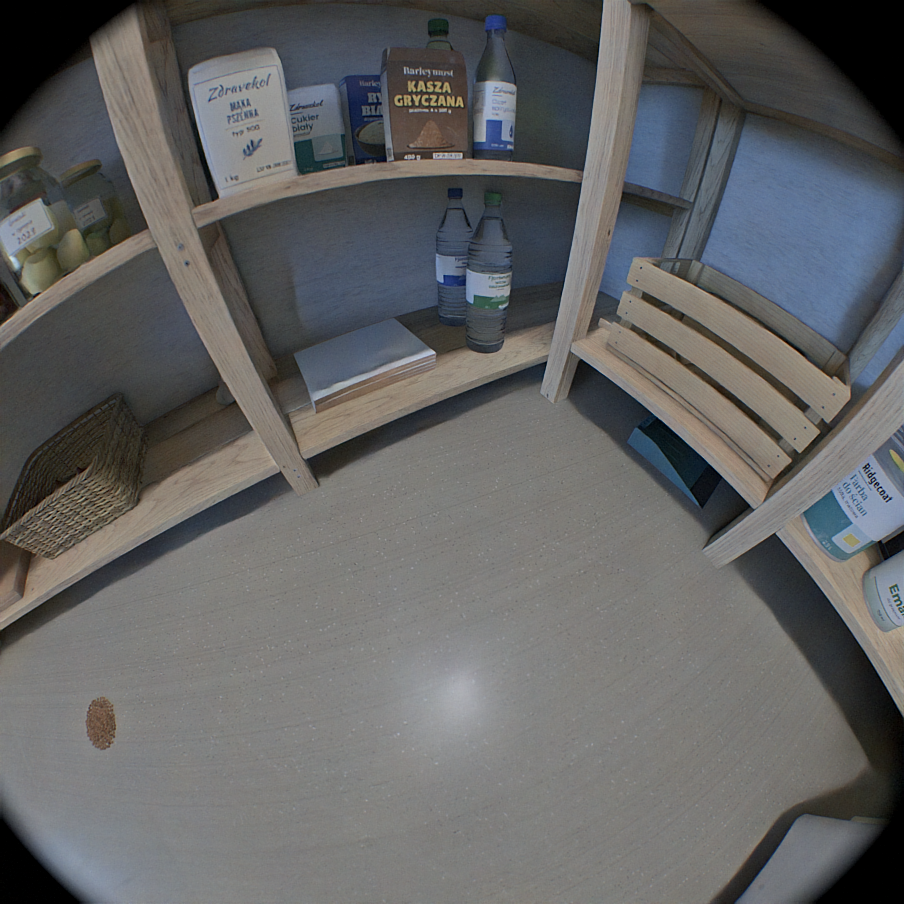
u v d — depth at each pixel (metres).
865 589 0.216
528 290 0.874
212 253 0.401
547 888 0.186
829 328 0.370
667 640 0.377
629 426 0.647
